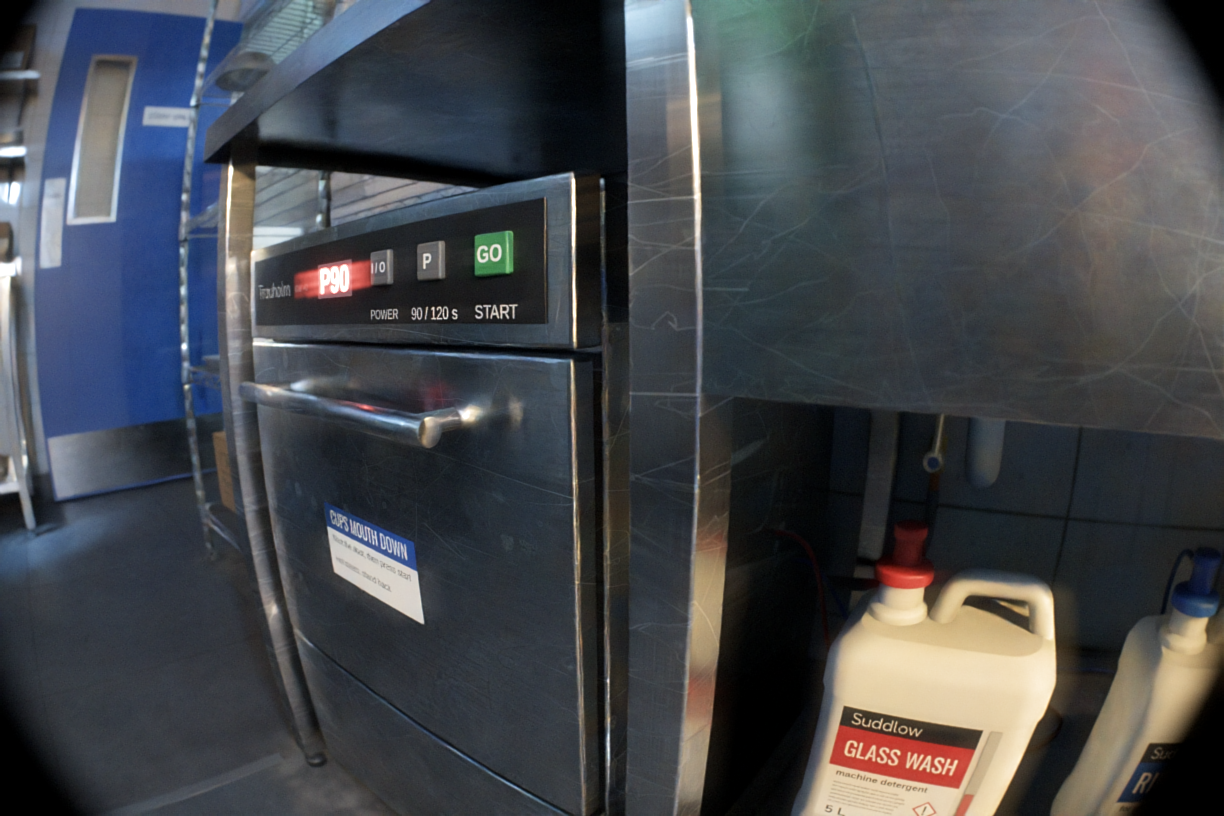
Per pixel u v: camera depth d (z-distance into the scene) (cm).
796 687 80.7
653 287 27.9
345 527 52.7
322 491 54.8
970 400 20.2
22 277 155.8
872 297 22.2
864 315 22.5
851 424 82.9
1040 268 17.9
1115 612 58.2
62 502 166.4
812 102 22.4
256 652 101.0
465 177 95.7
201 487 139.7
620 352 37.6
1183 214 13.6
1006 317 19.0
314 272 51.1
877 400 22.5
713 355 26.7
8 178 135.5
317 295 51.1
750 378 25.8
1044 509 65.9
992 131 18.2
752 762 69.7
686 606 28.6
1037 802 36.5
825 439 75.6
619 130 72.2
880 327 22.1
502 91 56.2
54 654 78.2
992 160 18.4
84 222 168.0
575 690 37.3
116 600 108.2
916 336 21.3
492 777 45.4
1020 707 29.5
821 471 75.5
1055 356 17.9
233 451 64.5
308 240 51.8
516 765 42.6
